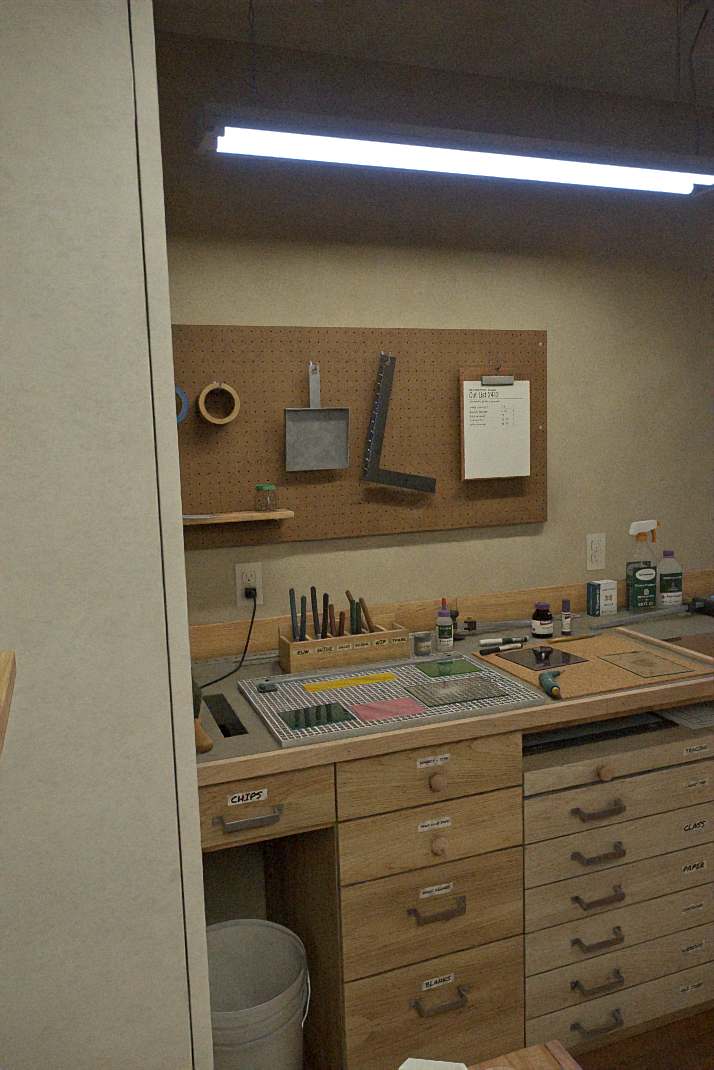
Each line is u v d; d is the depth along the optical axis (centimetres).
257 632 213.3
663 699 175.3
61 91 61.6
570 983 177.4
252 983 186.4
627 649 203.8
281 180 206.1
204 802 144.1
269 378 207.7
